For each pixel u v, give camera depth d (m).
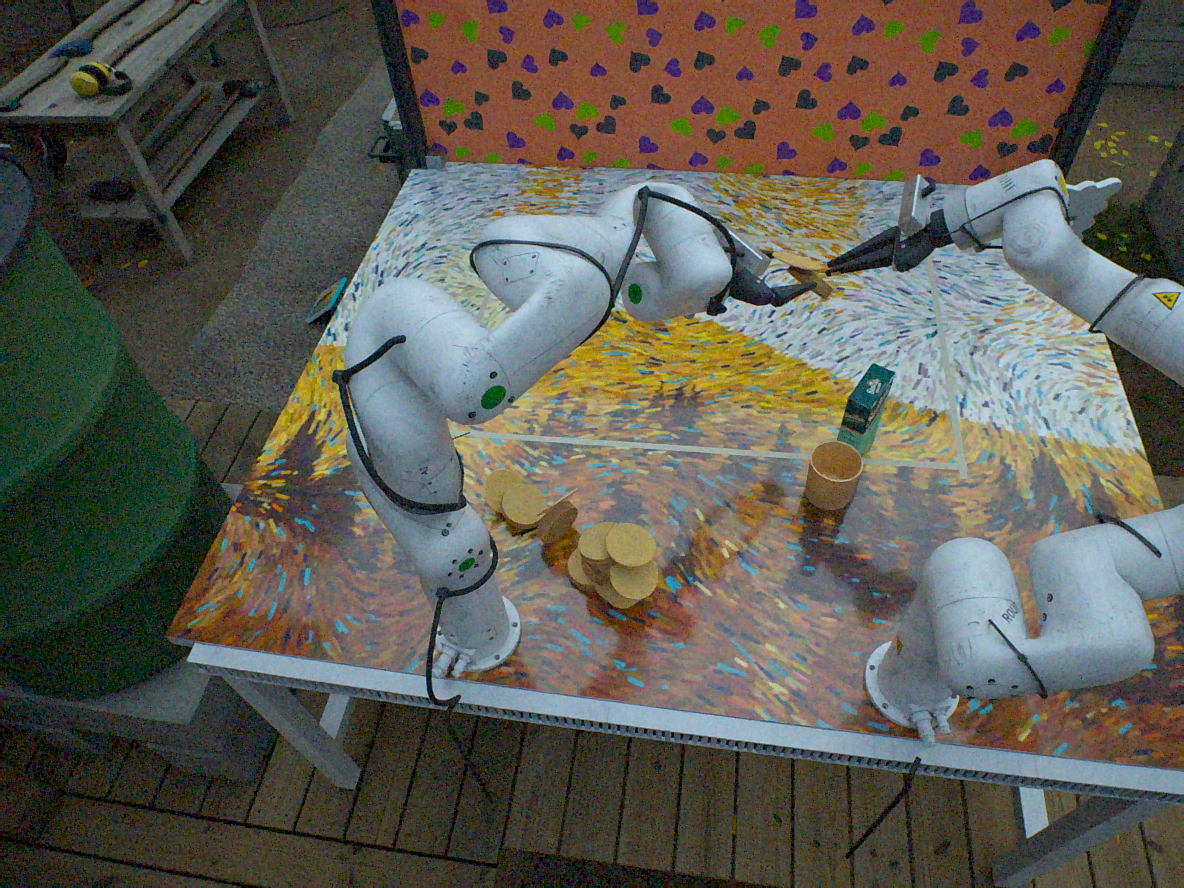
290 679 1.169
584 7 1.646
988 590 0.831
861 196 1.808
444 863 1.727
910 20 1.564
